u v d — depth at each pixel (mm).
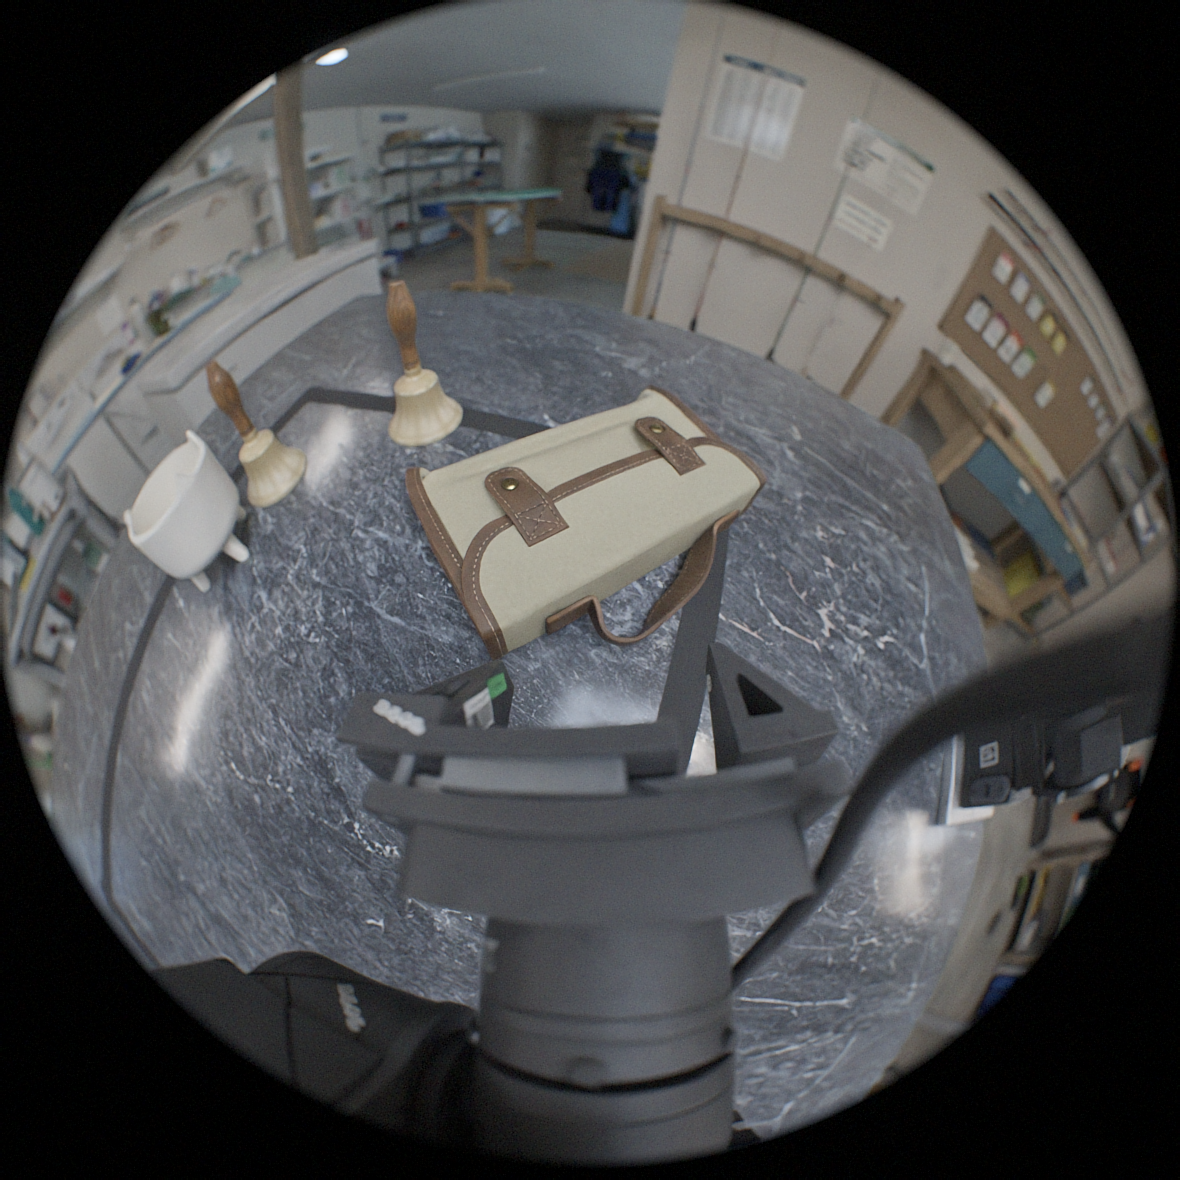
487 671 119
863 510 361
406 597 250
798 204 650
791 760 65
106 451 657
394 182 2163
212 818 133
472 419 347
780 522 327
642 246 1021
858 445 435
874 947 127
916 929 126
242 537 253
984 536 1371
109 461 706
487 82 1005
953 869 154
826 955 134
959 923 109
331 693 208
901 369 1006
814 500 352
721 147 552
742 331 1220
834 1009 94
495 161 2914
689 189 751
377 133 1317
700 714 234
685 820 53
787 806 50
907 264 619
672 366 445
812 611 284
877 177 382
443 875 50
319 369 392
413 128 1604
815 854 184
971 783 178
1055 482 661
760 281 997
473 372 392
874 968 113
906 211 433
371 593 248
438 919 147
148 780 118
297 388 369
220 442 312
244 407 349
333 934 120
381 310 499
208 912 81
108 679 138
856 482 386
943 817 181
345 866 152
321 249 1827
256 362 622
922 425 1155
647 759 69
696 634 262
